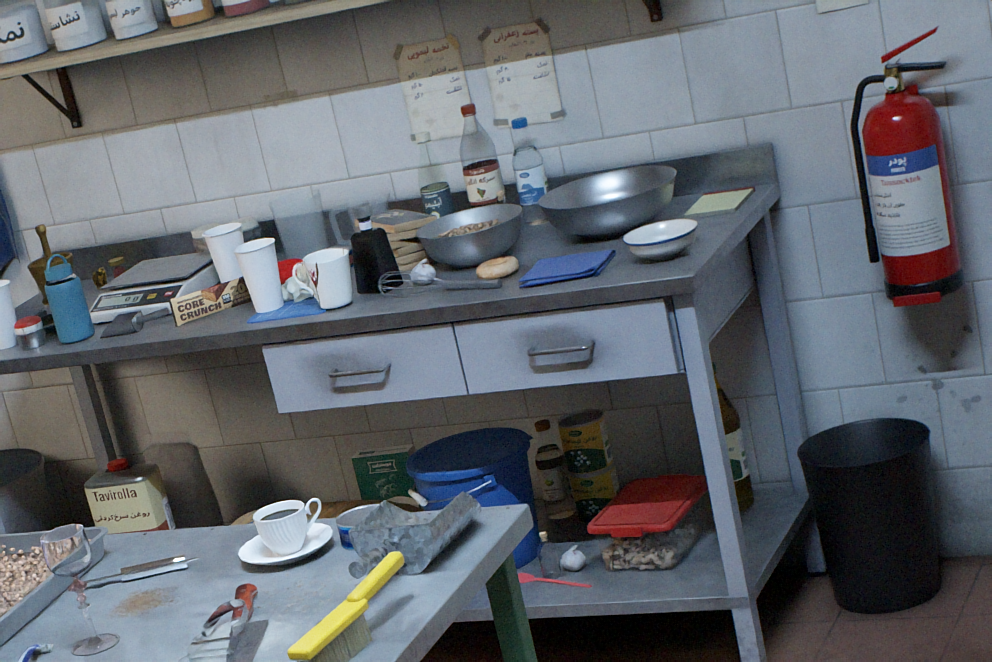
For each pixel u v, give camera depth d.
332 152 5.002
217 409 5.438
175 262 5.038
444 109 4.836
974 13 4.276
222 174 5.150
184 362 5.421
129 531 5.265
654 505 4.623
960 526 4.733
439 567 3.230
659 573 4.571
